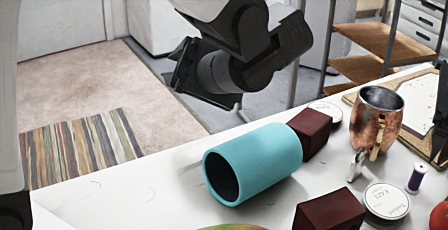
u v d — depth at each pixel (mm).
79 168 1651
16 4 223
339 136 627
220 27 337
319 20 2378
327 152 589
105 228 447
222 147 462
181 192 511
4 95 248
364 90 589
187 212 479
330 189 515
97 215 466
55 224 427
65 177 1592
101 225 451
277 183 528
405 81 792
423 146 580
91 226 448
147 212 476
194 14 331
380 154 572
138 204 488
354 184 523
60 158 1705
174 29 2632
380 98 600
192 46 492
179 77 487
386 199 461
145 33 2680
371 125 538
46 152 1740
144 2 2534
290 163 490
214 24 331
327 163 566
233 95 511
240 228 356
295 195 507
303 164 564
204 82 472
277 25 395
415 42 1868
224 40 355
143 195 503
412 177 491
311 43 438
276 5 429
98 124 1965
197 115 2058
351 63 2086
